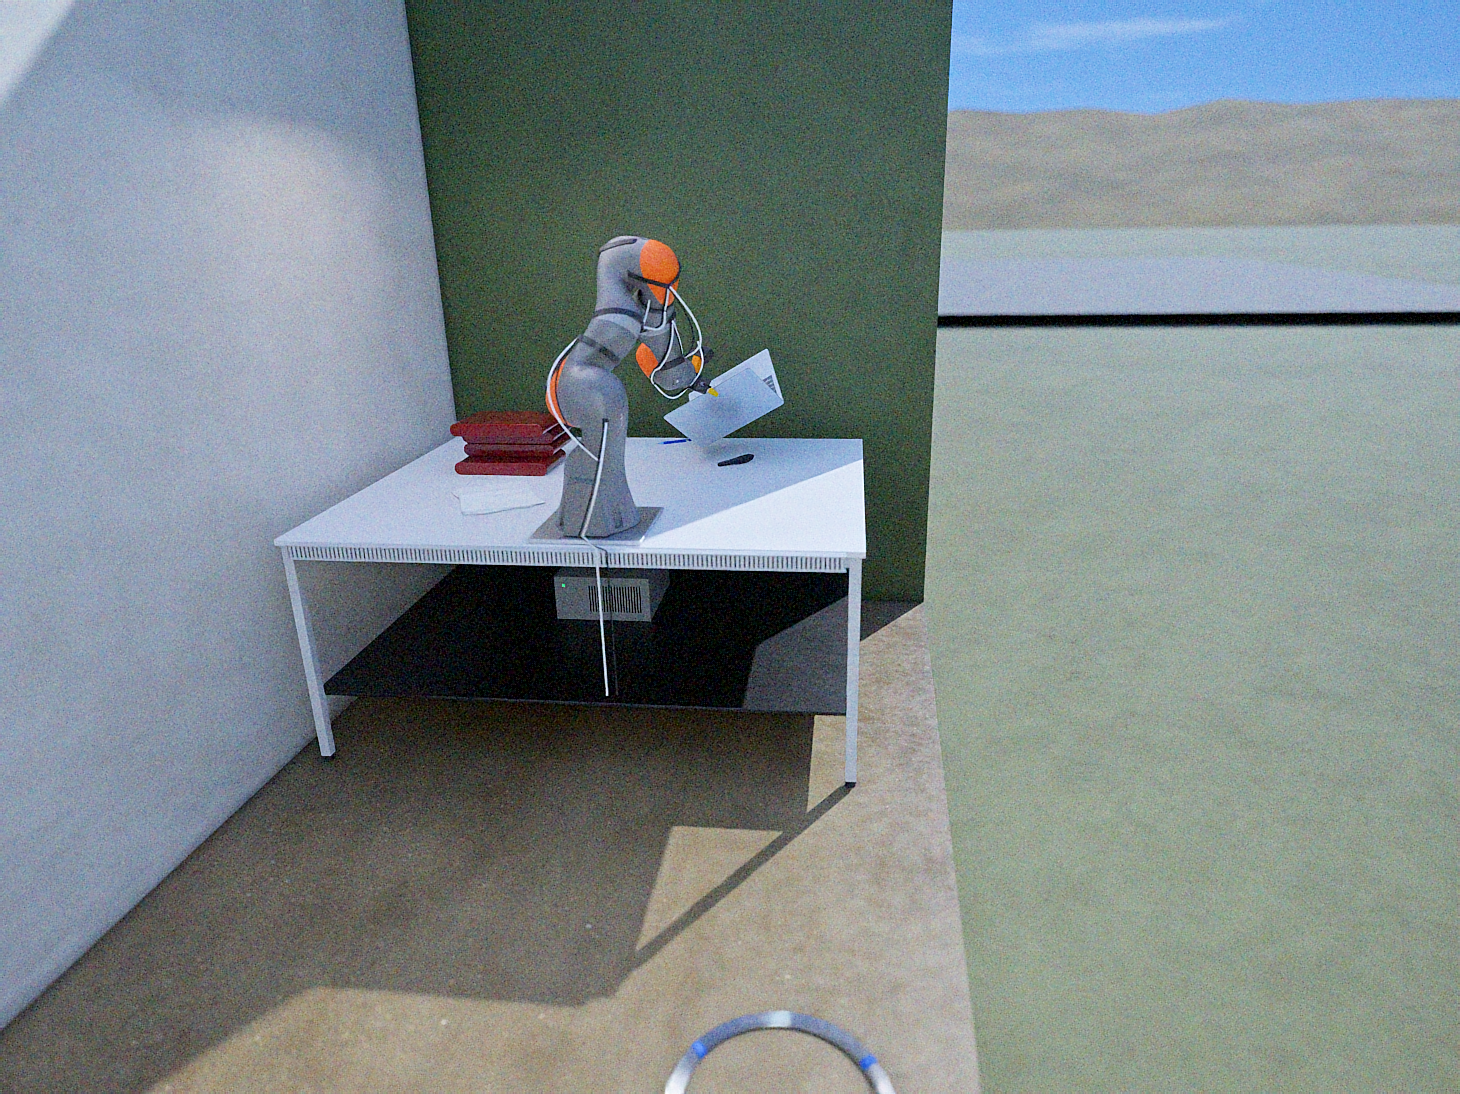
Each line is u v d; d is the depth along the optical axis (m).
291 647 2.892
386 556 2.583
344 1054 1.871
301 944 2.159
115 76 2.169
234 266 2.589
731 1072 1.813
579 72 3.466
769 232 3.560
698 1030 1.908
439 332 3.817
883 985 2.009
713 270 3.637
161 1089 1.804
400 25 3.443
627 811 2.616
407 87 3.506
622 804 2.648
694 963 2.079
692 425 3.313
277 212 2.768
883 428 3.749
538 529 2.637
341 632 3.165
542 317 3.793
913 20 3.258
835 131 3.411
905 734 2.969
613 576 3.257
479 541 2.590
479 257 3.748
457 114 3.577
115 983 2.060
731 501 2.900
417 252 3.617
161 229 2.321
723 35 3.358
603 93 3.479
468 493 2.986
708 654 3.027
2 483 1.915
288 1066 1.847
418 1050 1.876
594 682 2.861
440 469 3.350
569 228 3.660
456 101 3.561
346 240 3.131
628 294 2.587
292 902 2.294
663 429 3.879
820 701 2.721
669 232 3.612
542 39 3.446
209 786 2.546
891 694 3.217
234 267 2.589
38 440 1.995
